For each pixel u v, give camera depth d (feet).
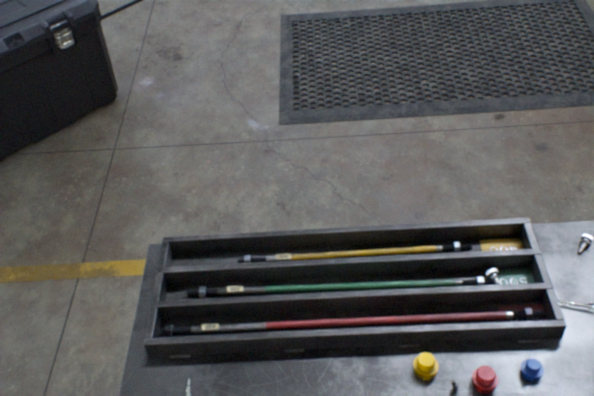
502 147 8.837
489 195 8.245
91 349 7.056
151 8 11.931
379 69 10.216
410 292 3.520
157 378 3.395
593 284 3.634
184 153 9.154
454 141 8.981
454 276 3.723
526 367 3.244
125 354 6.985
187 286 3.790
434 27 10.947
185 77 10.407
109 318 7.315
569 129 8.998
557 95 9.455
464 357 3.370
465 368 3.328
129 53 10.966
